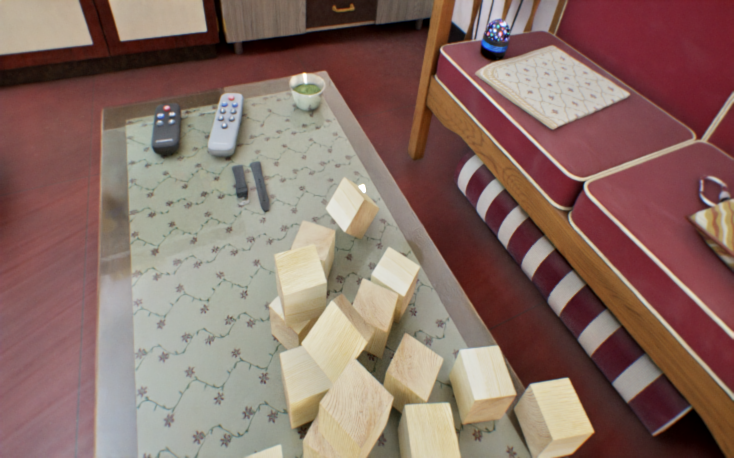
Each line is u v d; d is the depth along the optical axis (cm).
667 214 80.0
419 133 142.2
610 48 121.2
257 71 180.5
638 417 91.3
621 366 91.5
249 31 180.0
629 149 95.3
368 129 159.7
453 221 130.9
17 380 87.2
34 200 120.2
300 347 43.3
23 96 152.5
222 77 174.5
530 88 106.8
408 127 163.2
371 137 156.4
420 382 42.0
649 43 111.0
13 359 89.9
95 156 134.9
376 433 36.1
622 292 81.4
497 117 104.7
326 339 38.8
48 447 79.7
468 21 200.3
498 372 43.6
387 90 180.4
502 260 122.1
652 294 75.5
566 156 90.9
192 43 173.1
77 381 88.2
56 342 93.3
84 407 85.0
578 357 103.4
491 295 113.4
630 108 106.5
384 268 51.2
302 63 189.0
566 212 93.0
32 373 88.4
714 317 66.5
